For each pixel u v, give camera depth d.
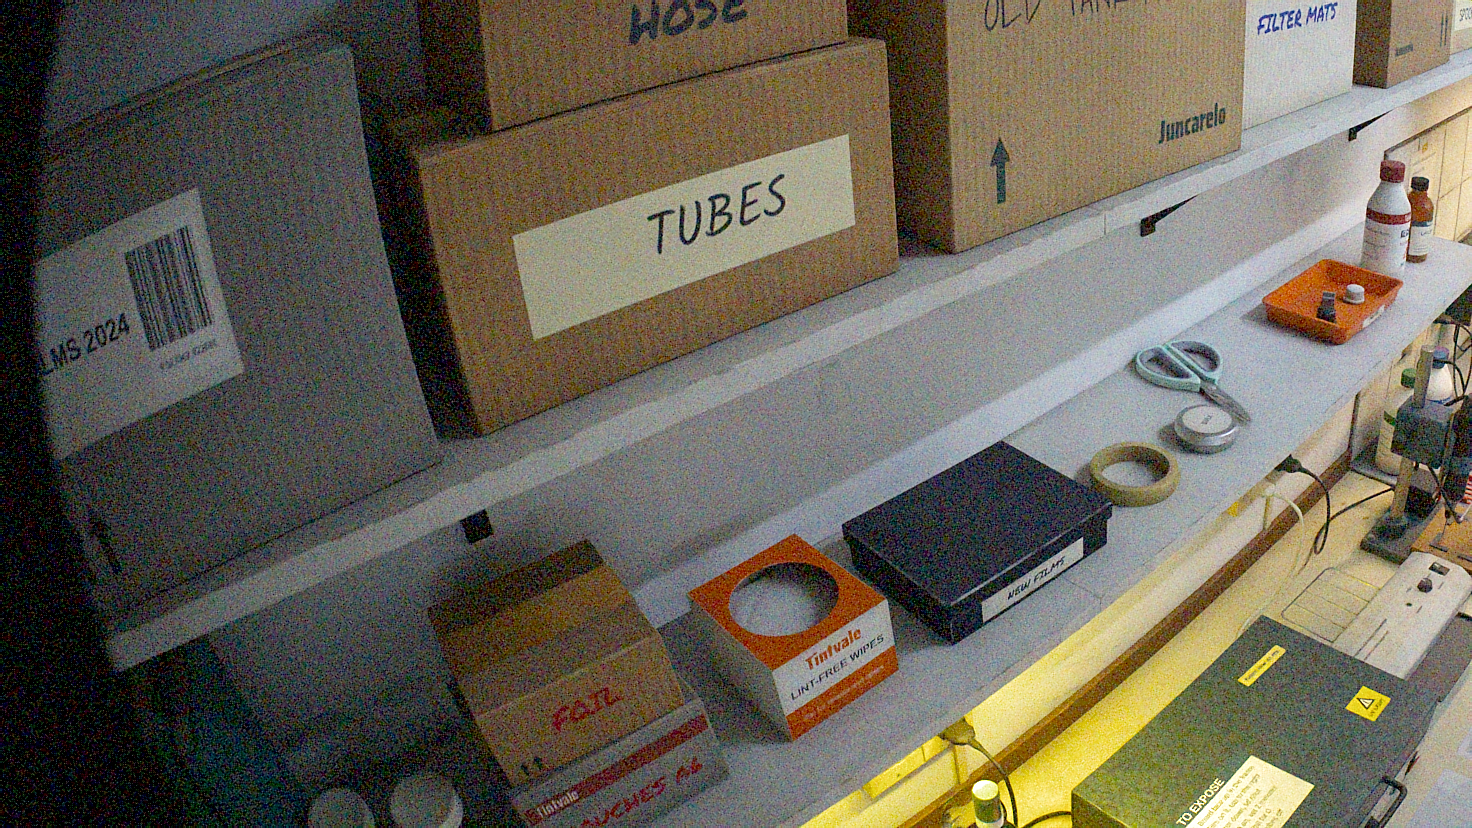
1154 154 0.748
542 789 0.487
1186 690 1.207
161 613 0.238
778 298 0.534
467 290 0.389
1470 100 2.035
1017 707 1.238
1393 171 1.392
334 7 0.452
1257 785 1.047
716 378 0.479
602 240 0.442
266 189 0.289
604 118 0.427
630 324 0.465
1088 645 1.336
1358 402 1.888
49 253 0.192
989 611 0.794
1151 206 0.738
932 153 0.610
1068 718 1.324
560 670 0.504
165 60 0.355
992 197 0.634
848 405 0.888
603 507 0.702
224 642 0.427
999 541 0.826
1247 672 1.233
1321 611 1.554
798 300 0.545
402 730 0.563
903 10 0.592
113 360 0.228
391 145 0.424
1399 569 1.520
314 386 0.322
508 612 0.544
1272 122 0.923
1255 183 1.360
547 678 0.496
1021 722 1.256
